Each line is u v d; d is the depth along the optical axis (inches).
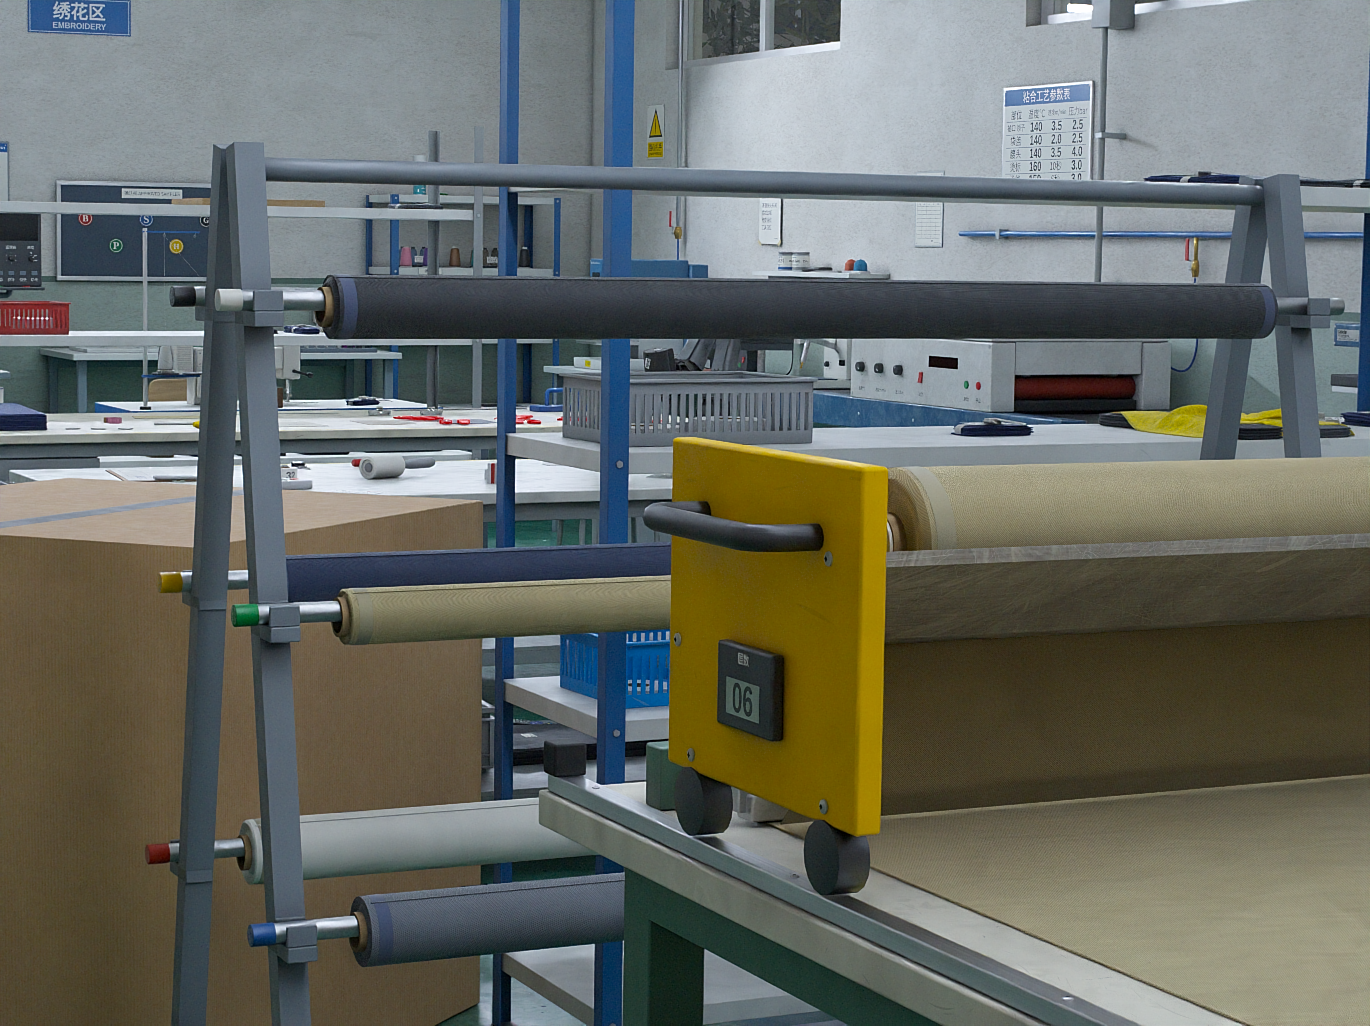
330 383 555.60
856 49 473.01
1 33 521.41
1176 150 390.89
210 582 151.43
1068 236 413.65
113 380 536.74
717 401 181.06
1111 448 189.41
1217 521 94.01
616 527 173.77
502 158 187.68
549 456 182.39
